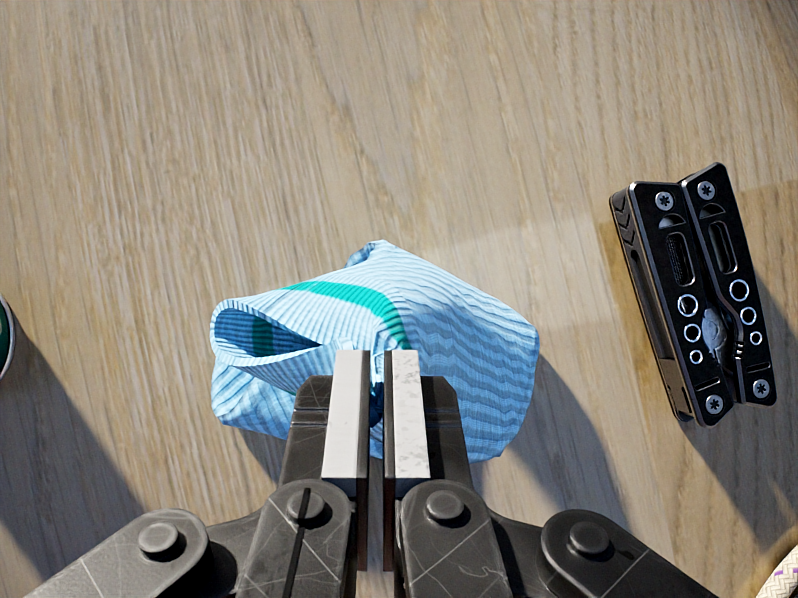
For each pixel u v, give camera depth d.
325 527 0.074
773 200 0.253
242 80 0.246
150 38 0.245
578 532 0.072
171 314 0.241
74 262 0.241
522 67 0.250
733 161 0.253
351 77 0.247
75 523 0.237
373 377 0.122
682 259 0.231
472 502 0.078
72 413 0.239
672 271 0.225
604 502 0.245
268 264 0.244
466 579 0.067
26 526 0.236
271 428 0.221
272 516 0.075
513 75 0.250
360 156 0.246
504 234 0.248
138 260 0.242
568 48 0.251
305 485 0.080
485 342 0.198
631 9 0.253
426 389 0.109
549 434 0.246
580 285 0.248
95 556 0.068
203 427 0.240
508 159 0.249
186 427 0.240
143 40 0.245
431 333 0.146
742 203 0.252
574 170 0.250
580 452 0.246
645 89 0.252
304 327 0.142
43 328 0.239
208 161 0.244
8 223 0.240
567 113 0.250
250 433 0.241
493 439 0.184
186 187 0.243
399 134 0.247
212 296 0.242
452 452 0.094
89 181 0.242
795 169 0.254
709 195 0.226
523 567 0.075
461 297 0.201
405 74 0.248
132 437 0.239
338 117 0.247
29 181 0.241
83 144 0.242
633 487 0.246
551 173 0.249
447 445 0.095
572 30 0.252
